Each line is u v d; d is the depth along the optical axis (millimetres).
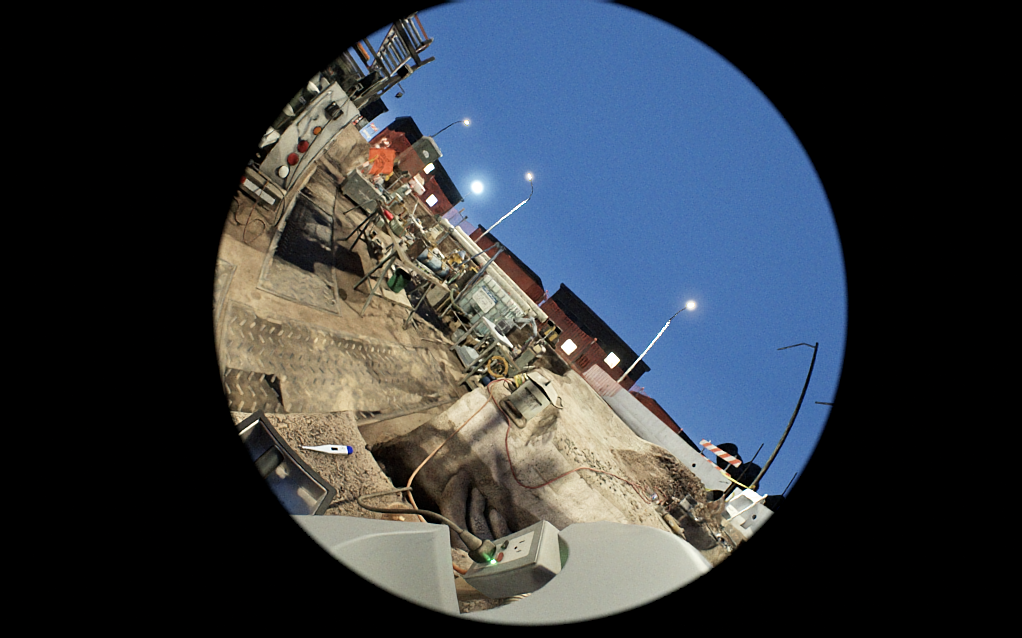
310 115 391
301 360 724
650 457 2506
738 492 1563
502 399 1100
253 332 419
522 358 2413
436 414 1666
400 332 2202
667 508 1149
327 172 2603
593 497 717
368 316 1788
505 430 942
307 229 1356
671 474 2124
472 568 97
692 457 3000
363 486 202
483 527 555
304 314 933
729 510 1306
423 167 6637
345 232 2310
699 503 1419
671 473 2146
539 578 75
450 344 3349
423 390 1785
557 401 1932
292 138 397
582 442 1216
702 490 1806
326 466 167
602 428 2748
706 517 1169
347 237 2235
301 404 560
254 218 531
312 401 647
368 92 609
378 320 1924
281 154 400
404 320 2507
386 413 1152
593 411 3018
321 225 1692
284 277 833
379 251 2232
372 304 2006
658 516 814
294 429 155
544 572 78
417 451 835
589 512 675
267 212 711
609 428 2892
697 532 831
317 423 213
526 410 1038
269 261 695
